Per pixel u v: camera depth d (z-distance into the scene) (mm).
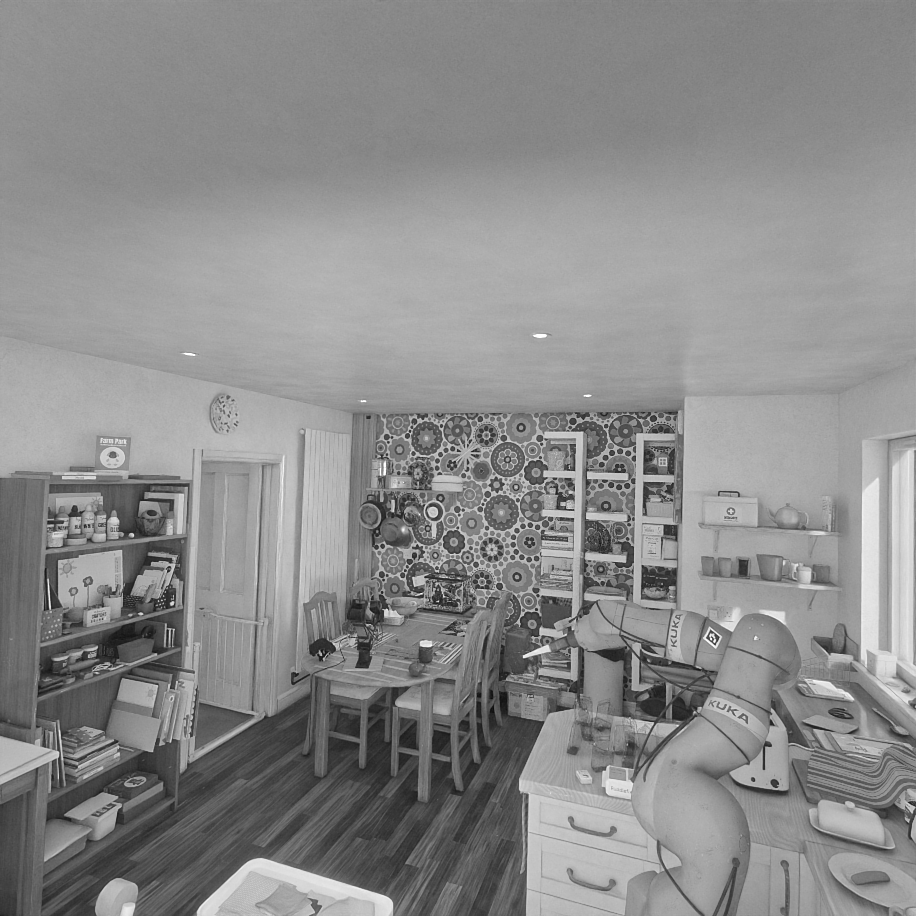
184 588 3073
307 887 1574
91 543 2591
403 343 2358
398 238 1298
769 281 1501
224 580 4399
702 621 1462
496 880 2591
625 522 4499
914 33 667
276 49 724
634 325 1972
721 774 1257
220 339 2389
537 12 653
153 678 3012
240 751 3693
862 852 1483
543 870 1796
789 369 2648
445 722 3365
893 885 1355
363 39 702
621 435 4539
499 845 2836
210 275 1590
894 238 1218
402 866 2664
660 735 2115
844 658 2889
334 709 3989
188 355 2741
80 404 2795
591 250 1333
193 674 3014
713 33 676
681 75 748
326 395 4090
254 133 907
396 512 5085
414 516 4877
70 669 2620
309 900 1494
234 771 3449
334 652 3448
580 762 1902
